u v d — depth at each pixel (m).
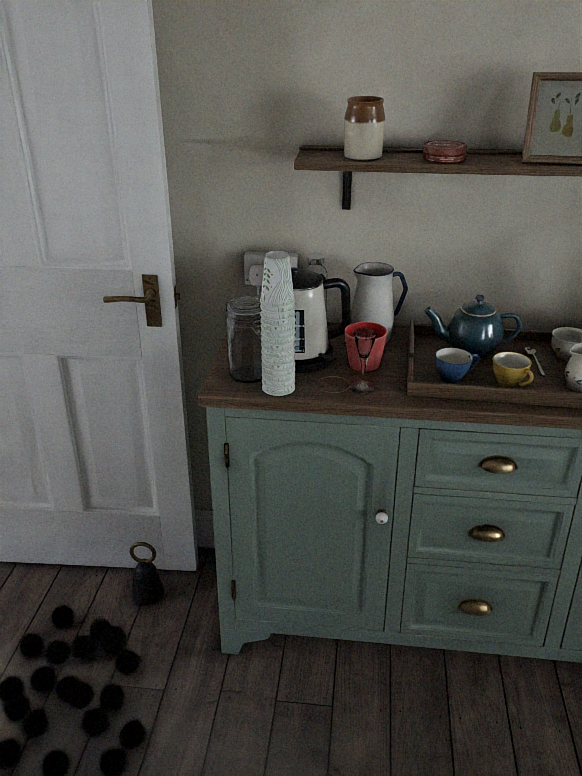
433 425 1.748
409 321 2.124
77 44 1.725
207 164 1.970
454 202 1.947
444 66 1.794
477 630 2.060
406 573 1.979
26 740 1.974
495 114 1.833
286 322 1.681
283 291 1.643
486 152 1.818
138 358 2.110
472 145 1.874
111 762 1.852
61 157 1.854
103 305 2.037
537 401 1.724
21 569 2.515
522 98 1.810
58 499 2.385
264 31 1.801
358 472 1.843
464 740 1.971
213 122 1.916
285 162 1.945
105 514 2.401
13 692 2.055
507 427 1.728
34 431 2.278
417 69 1.804
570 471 1.770
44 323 2.078
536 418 1.692
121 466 2.309
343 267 2.067
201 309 2.179
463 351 1.814
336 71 1.825
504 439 1.745
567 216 1.933
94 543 2.465
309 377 1.845
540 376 1.831
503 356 1.805
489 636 2.055
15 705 1.989
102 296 2.024
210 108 1.901
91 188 1.886
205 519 2.546
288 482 1.880
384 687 2.109
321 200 1.983
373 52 1.796
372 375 1.854
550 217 1.939
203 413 2.356
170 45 1.840
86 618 2.328
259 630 2.146
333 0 1.753
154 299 2.010
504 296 2.056
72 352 2.116
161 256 1.954
